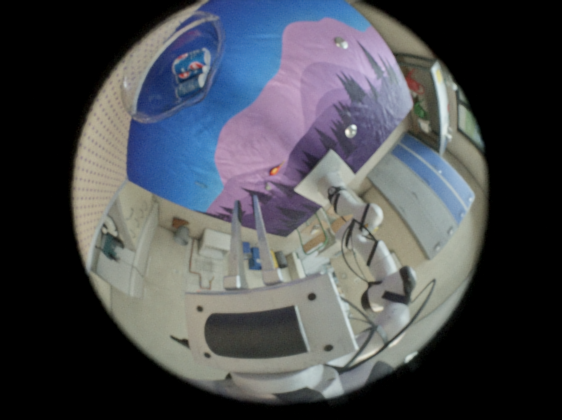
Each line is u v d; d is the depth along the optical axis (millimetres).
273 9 134
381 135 643
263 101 445
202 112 408
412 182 1325
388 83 403
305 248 1628
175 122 391
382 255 373
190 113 393
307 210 943
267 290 76
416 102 957
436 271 730
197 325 51
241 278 98
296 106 483
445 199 791
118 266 481
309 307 64
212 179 621
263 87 406
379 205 2066
